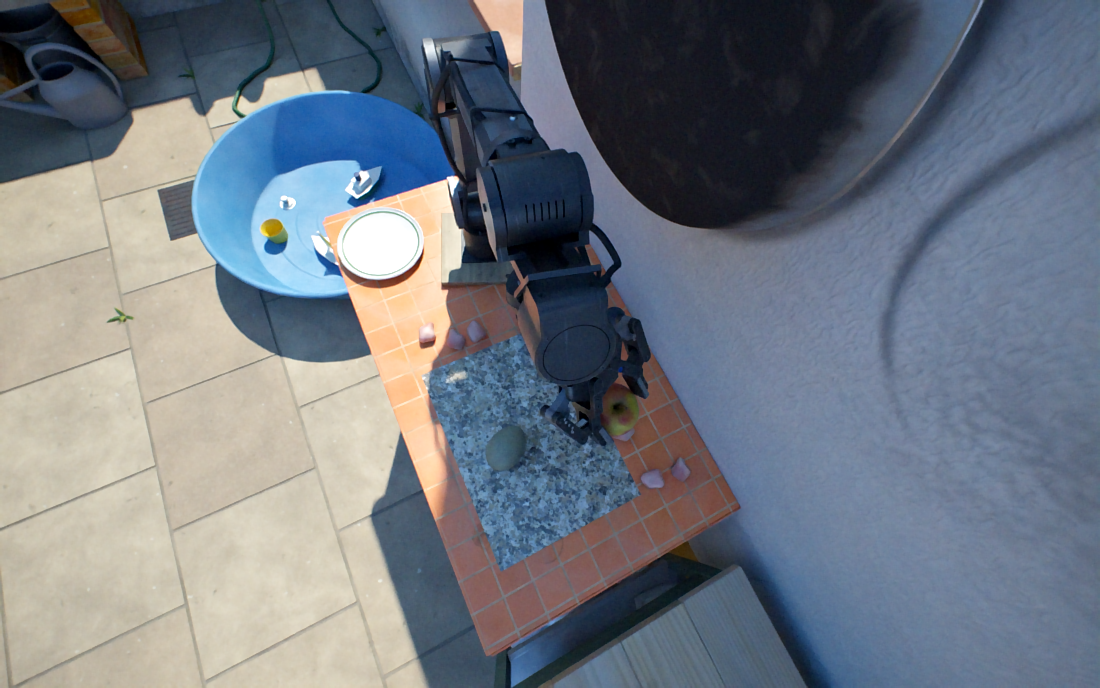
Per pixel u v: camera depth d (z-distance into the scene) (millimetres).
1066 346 283
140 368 1564
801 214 374
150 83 1980
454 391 786
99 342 1580
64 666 1269
